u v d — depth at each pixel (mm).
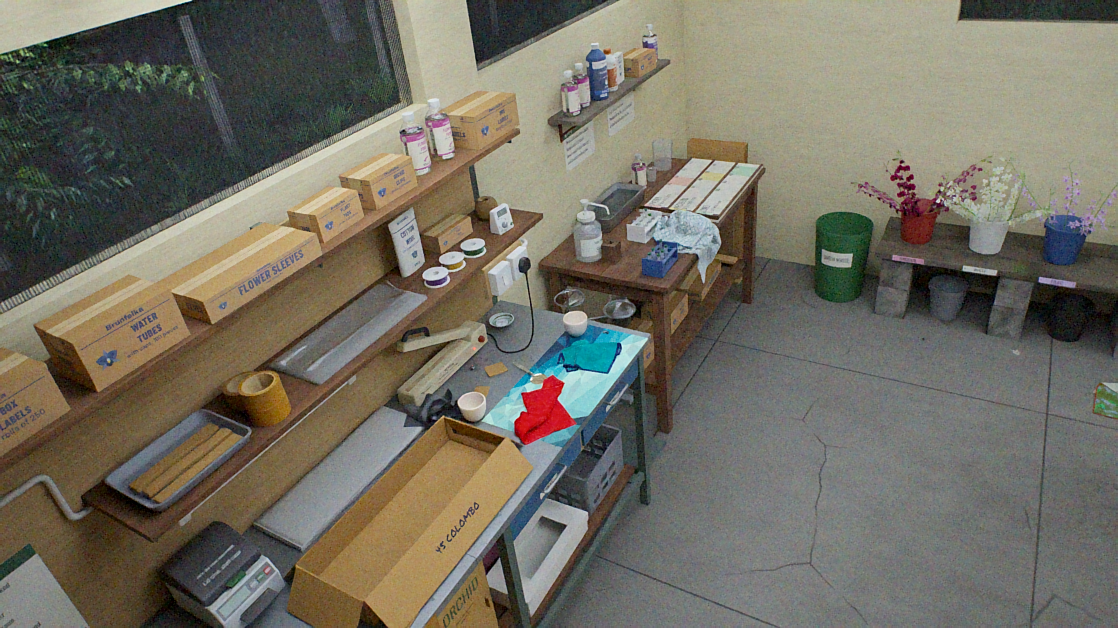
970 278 4165
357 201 2026
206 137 1946
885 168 4103
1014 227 3910
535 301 3429
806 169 4338
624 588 2823
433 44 2518
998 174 3821
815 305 4257
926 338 3885
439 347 2754
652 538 3006
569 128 3393
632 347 2659
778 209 4557
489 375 2612
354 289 2322
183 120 1874
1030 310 3982
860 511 2996
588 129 3545
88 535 1724
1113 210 3630
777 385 3709
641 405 2866
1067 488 2965
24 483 1566
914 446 3258
